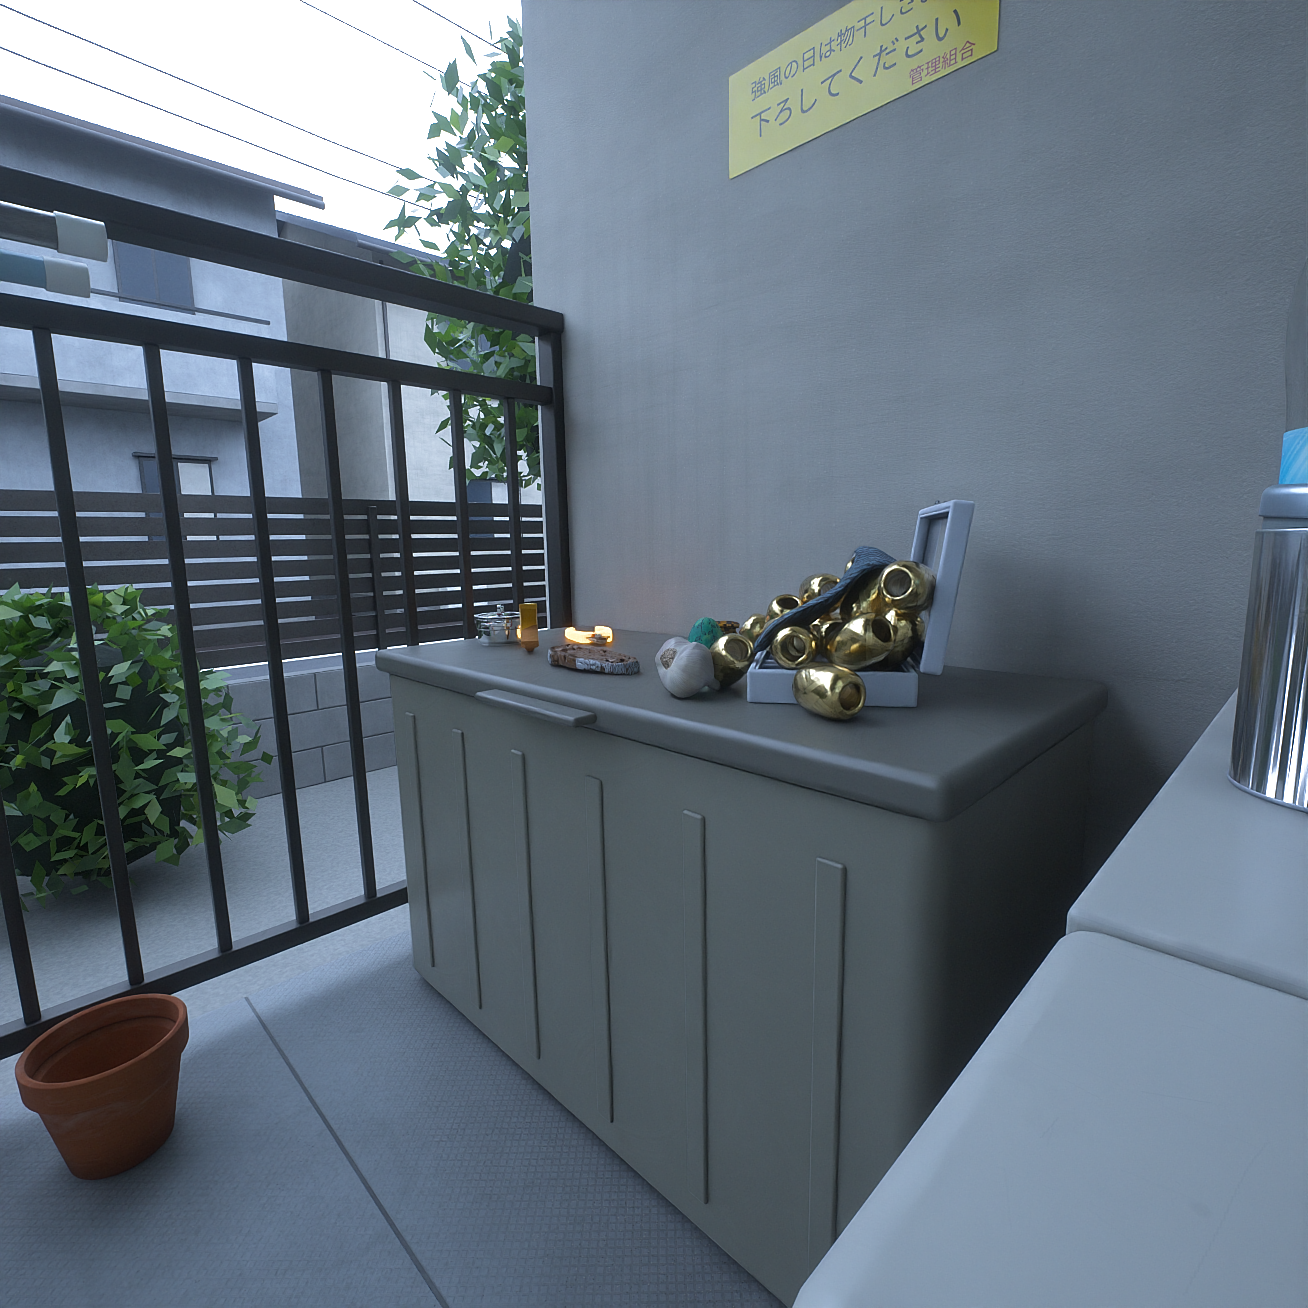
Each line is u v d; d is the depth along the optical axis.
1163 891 0.238
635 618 1.217
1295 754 0.303
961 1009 0.504
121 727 2.166
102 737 0.859
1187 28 0.608
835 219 0.865
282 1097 0.869
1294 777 0.304
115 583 3.024
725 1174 0.632
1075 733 0.653
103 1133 0.739
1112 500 0.694
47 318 0.781
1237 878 0.245
